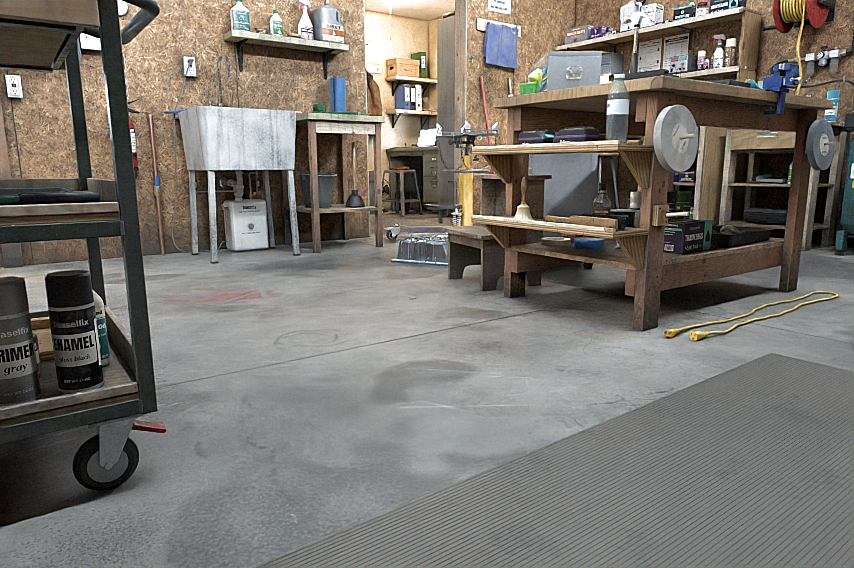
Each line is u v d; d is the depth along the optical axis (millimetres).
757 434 1196
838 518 912
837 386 1454
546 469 1063
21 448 1155
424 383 1493
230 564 815
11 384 905
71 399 918
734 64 4385
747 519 909
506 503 955
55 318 940
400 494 988
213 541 865
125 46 3428
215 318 2142
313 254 3697
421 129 7169
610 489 996
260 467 1078
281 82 3992
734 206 4382
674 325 2027
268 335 1923
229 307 2309
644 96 1844
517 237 2425
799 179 2453
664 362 1646
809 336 1891
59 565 815
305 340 1866
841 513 924
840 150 3826
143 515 931
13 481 1033
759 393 1413
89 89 3357
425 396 1409
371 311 2237
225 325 2046
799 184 2456
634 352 1735
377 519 914
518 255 2392
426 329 1987
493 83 5061
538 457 1107
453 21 5160
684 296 2475
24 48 1036
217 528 896
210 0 3656
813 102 2328
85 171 1331
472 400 1384
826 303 2341
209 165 3252
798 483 1013
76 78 1295
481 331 1961
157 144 3606
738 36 4339
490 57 4918
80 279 945
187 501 969
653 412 1305
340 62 4218
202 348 1788
